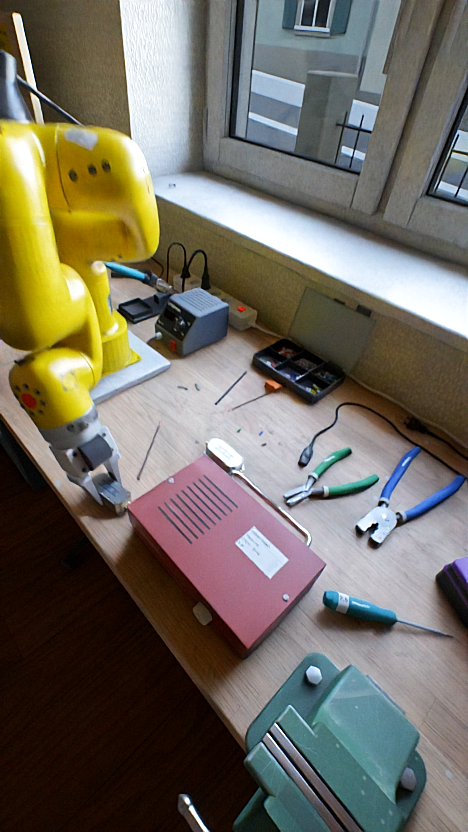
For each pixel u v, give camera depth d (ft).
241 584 1.460
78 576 4.476
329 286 2.515
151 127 3.469
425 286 2.442
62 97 3.888
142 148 3.519
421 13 2.226
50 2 3.373
